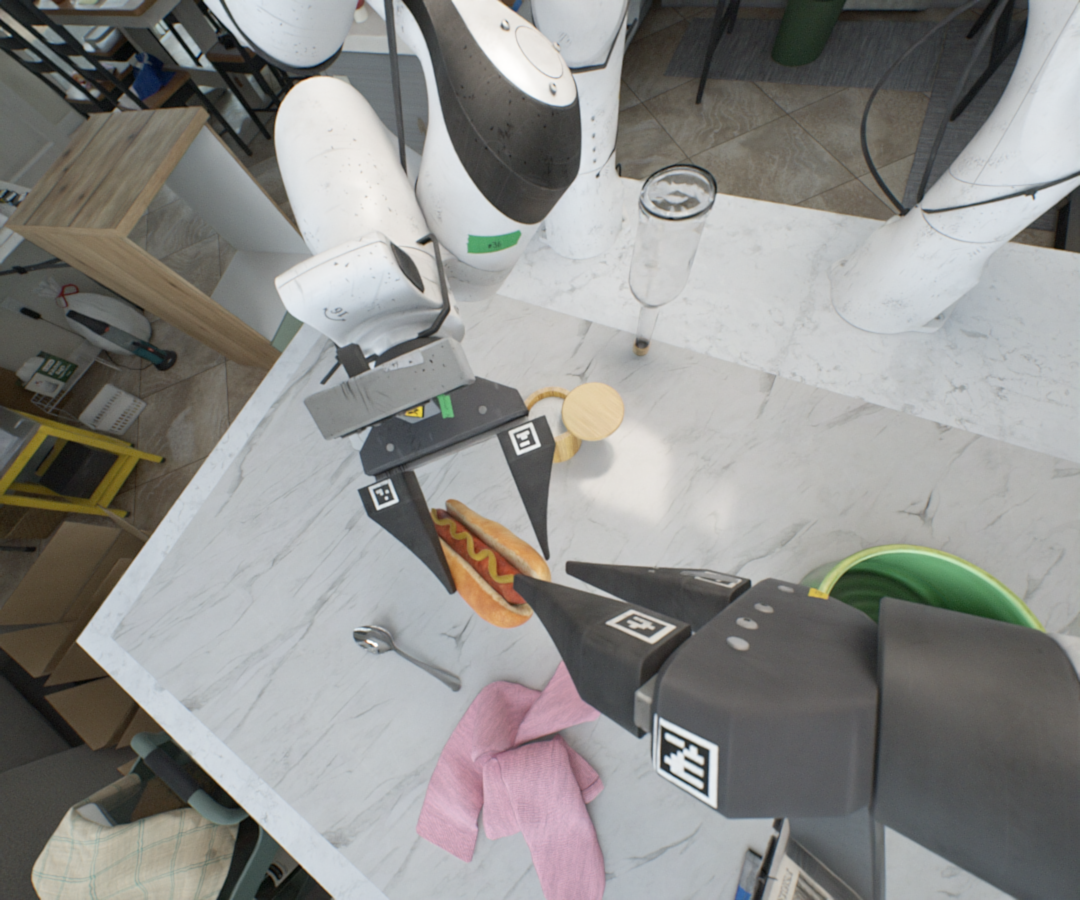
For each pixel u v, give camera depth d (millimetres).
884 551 375
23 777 921
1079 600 399
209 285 2263
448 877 418
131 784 643
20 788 898
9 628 1331
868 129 1775
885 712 82
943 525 442
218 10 244
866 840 97
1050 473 439
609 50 385
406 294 192
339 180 206
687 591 168
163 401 2019
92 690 1149
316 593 551
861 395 506
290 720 501
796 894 93
